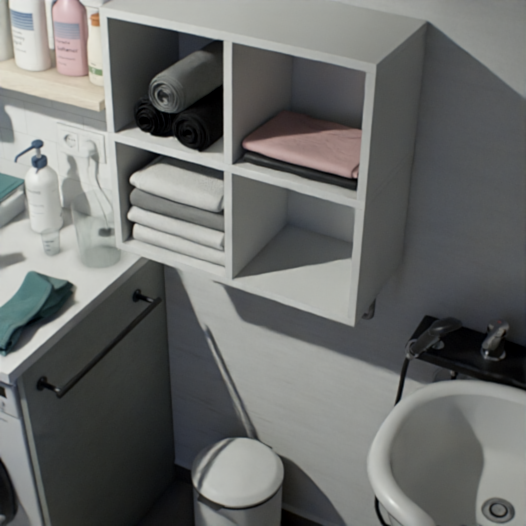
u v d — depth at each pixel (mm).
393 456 1848
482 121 1886
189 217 2041
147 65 2036
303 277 2068
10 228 2491
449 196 2011
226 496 2444
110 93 1945
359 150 1858
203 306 2534
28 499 2322
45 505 2312
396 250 2088
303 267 2099
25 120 2484
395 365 2324
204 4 1863
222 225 2014
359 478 2594
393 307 2235
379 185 1840
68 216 2548
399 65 1744
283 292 2020
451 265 2098
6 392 2107
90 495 2503
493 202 1968
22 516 2386
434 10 1811
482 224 2008
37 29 2128
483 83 1842
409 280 2174
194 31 1769
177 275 2520
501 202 1959
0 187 2486
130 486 2707
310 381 2490
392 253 2065
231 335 2540
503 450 1995
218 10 1835
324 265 2108
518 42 1764
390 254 2053
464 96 1876
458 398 1961
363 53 1669
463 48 1824
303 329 2407
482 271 2068
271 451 2584
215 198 1990
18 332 2102
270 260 2118
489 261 2046
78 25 2094
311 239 2193
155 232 2125
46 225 2455
